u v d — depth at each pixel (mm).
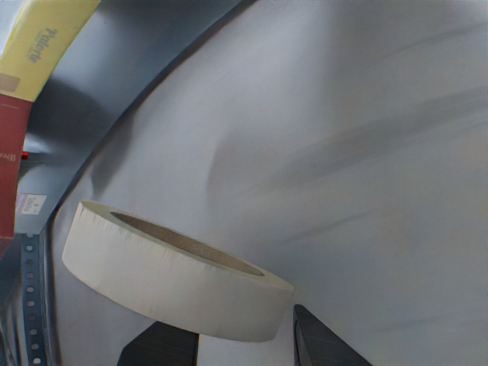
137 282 102
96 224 98
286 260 226
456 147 183
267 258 233
